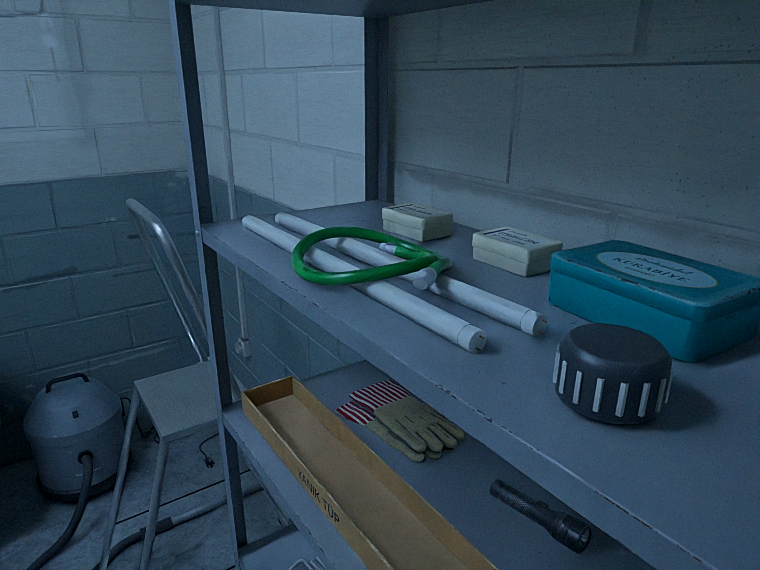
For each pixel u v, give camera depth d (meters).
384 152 1.186
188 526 2.052
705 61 0.653
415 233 0.920
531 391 0.474
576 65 0.794
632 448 0.401
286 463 0.980
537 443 0.406
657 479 0.370
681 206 0.708
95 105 2.175
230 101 1.931
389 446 1.039
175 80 2.313
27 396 2.347
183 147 2.411
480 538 0.830
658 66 0.696
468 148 1.005
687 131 0.683
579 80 0.792
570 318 0.620
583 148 0.809
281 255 0.843
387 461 0.998
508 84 0.899
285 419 1.114
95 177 2.252
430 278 0.635
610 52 0.745
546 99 0.845
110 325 2.456
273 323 2.011
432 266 0.661
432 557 0.792
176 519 2.042
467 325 0.543
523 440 0.410
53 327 2.325
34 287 2.241
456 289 0.649
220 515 2.104
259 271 0.796
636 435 0.416
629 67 0.728
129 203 1.321
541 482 0.401
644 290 0.540
